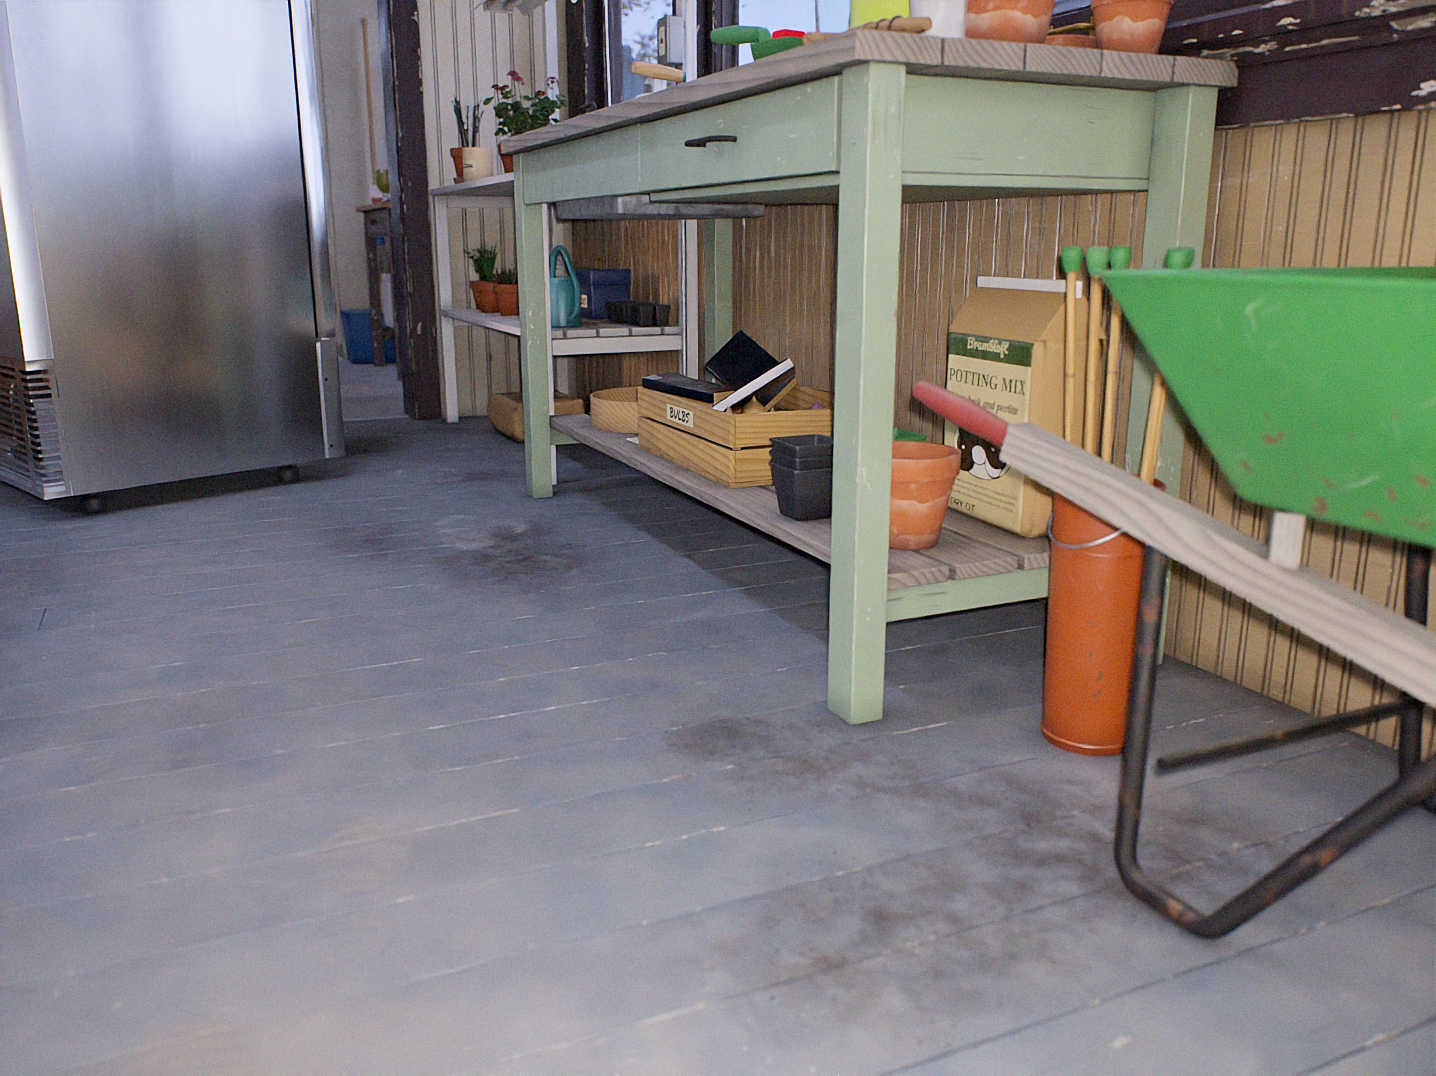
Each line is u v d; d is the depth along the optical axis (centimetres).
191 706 160.6
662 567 228.6
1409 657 90.7
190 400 282.1
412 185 399.0
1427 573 125.7
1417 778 91.0
